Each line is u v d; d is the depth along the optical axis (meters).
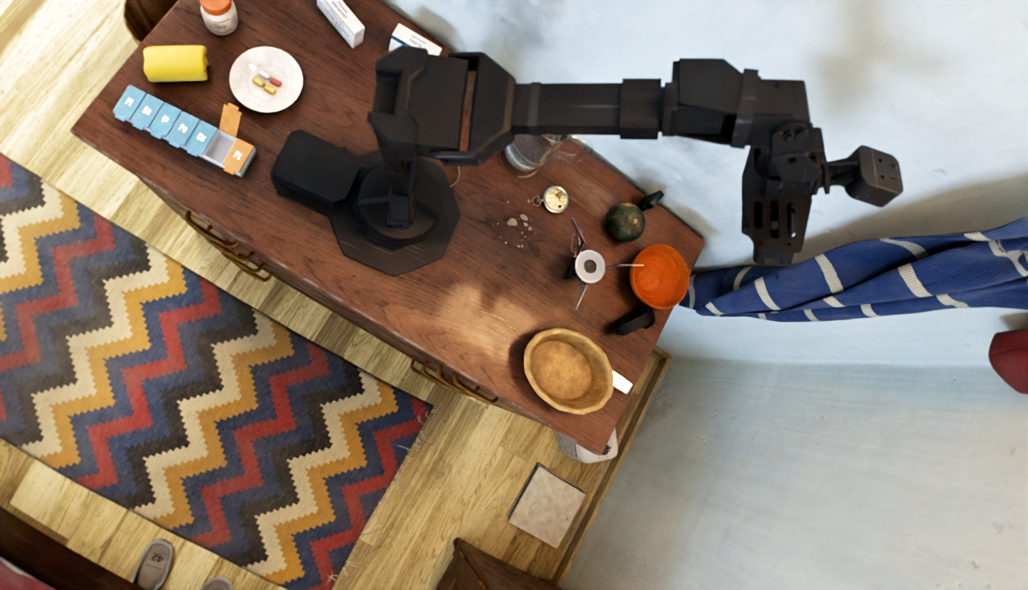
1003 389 0.945
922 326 1.016
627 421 1.987
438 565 1.735
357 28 0.892
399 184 0.714
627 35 0.771
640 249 1.083
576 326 1.024
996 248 0.628
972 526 0.863
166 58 0.788
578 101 0.493
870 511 1.052
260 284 1.644
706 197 1.025
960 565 0.844
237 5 0.879
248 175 0.865
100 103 0.799
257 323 1.627
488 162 0.998
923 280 0.732
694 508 1.491
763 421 1.457
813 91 0.689
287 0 0.907
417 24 0.996
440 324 0.943
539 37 0.867
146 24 1.478
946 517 0.913
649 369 2.044
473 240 0.975
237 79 0.858
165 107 0.808
